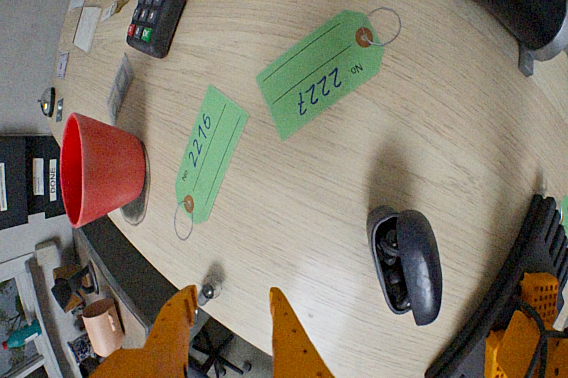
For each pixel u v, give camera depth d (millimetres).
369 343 172
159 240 228
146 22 176
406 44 145
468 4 121
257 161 186
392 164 157
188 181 207
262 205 188
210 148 196
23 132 340
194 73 196
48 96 318
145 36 174
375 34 150
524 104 112
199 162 201
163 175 217
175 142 209
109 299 578
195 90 197
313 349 57
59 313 575
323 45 162
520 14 74
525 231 114
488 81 125
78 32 272
